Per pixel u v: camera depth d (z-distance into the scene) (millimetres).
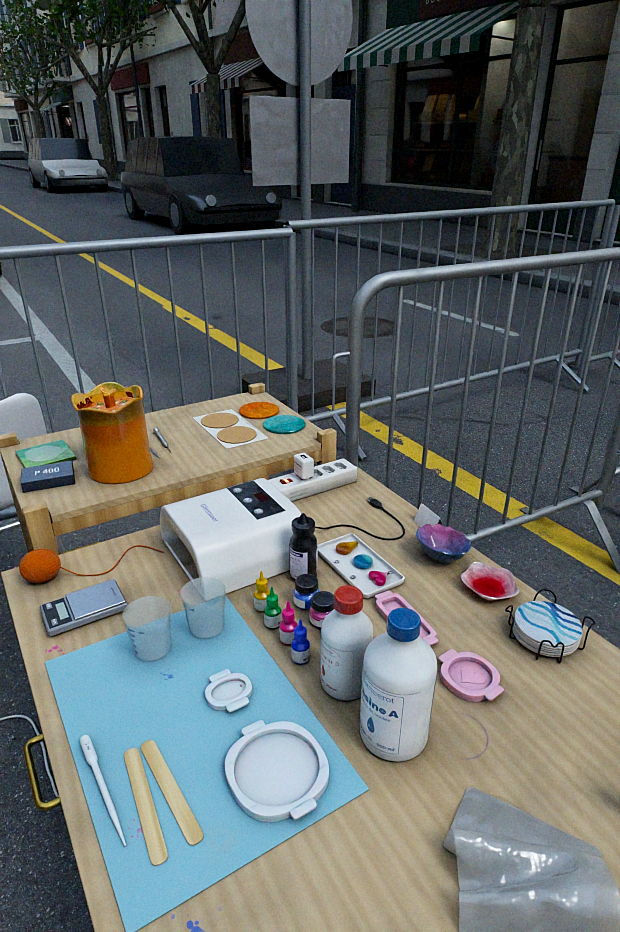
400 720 689
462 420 1811
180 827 655
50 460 1268
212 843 643
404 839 649
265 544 1013
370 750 736
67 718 781
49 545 1118
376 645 696
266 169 3155
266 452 1322
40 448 1317
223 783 703
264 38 2893
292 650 857
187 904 593
